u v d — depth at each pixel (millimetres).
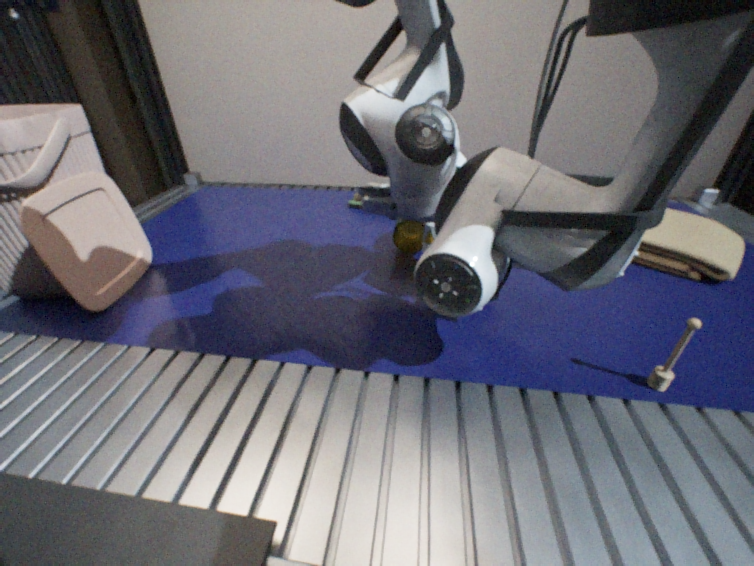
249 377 474
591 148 967
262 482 362
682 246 653
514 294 620
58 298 637
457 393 460
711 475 356
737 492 341
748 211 1215
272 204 1013
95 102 1310
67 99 1268
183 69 1020
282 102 1027
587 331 536
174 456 383
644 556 300
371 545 310
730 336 521
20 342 541
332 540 324
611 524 320
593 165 989
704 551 312
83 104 1321
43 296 630
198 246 799
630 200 274
